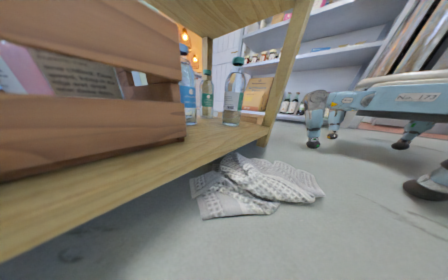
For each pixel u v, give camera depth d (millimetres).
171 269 101
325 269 109
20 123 70
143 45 99
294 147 448
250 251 118
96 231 125
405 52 286
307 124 410
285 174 220
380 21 841
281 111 1350
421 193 201
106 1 77
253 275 101
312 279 102
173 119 148
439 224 165
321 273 106
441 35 237
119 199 92
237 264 107
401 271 111
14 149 71
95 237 120
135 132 119
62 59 100
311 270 107
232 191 182
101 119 96
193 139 200
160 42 108
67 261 101
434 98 240
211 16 321
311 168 296
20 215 60
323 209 175
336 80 1119
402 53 284
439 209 192
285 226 145
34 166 79
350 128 1142
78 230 124
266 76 1511
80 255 105
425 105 249
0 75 145
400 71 283
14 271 93
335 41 1045
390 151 491
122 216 142
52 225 68
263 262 110
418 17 258
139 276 96
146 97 198
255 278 100
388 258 121
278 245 125
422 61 257
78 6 70
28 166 77
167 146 162
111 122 102
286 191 168
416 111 259
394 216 172
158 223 138
